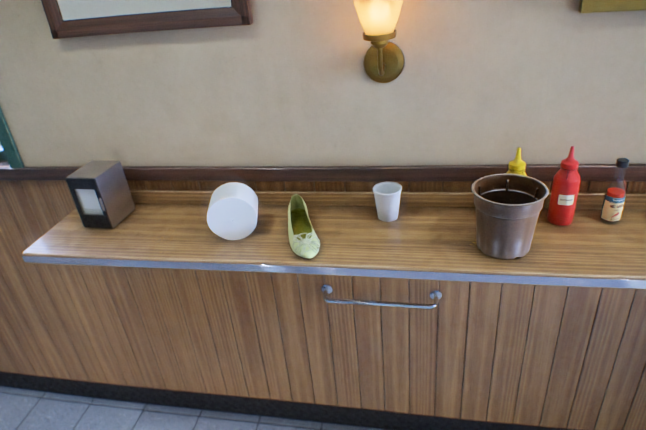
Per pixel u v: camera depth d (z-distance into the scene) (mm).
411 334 1716
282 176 1475
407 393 1870
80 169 1458
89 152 1581
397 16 1091
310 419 2060
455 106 1286
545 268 1133
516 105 1257
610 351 1592
